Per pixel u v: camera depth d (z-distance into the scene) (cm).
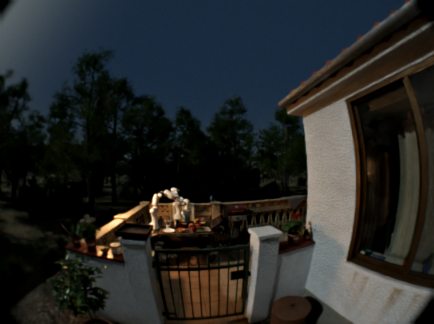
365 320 33.9
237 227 397.8
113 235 182.8
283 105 166.3
